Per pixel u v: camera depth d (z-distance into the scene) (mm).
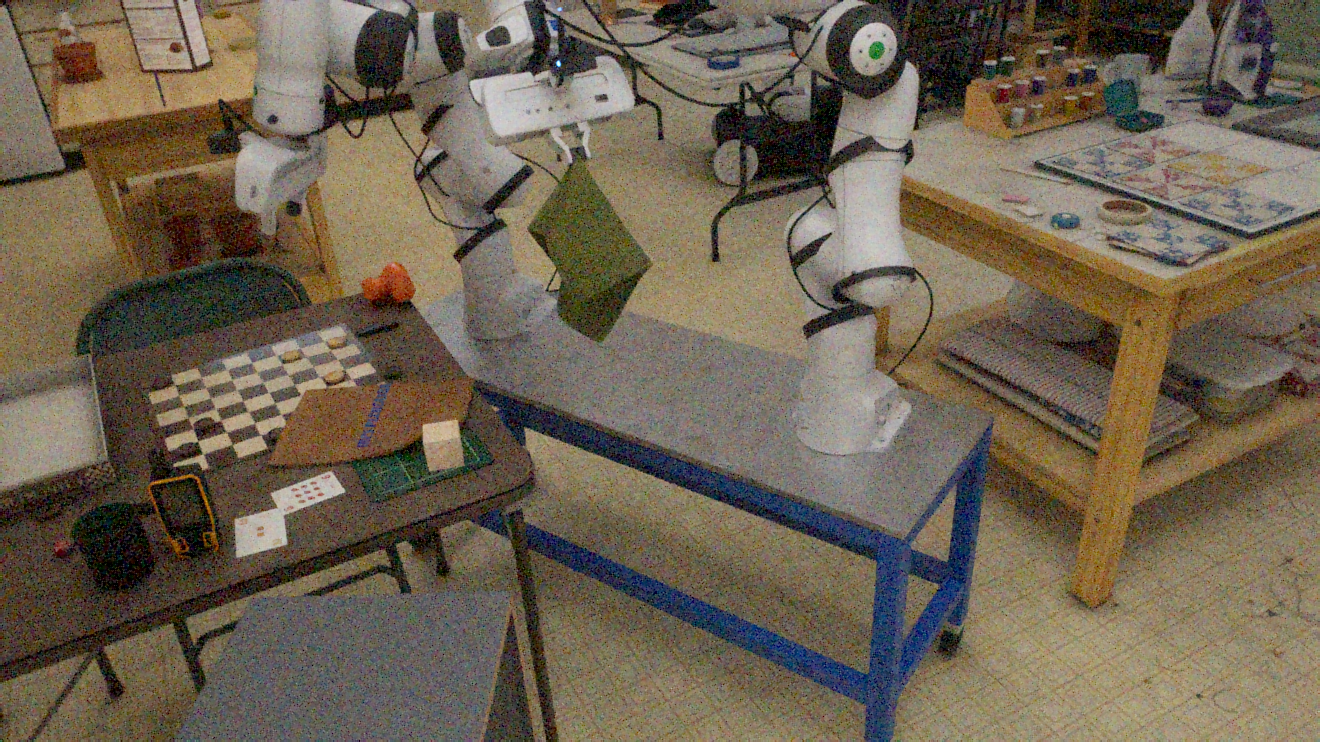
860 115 1429
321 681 1087
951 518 2398
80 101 2920
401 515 1344
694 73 3347
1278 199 1900
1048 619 2095
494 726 1130
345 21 1290
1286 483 2445
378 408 1577
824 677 1738
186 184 4133
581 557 2030
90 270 4052
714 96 5857
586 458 2701
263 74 1241
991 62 2372
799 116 4530
